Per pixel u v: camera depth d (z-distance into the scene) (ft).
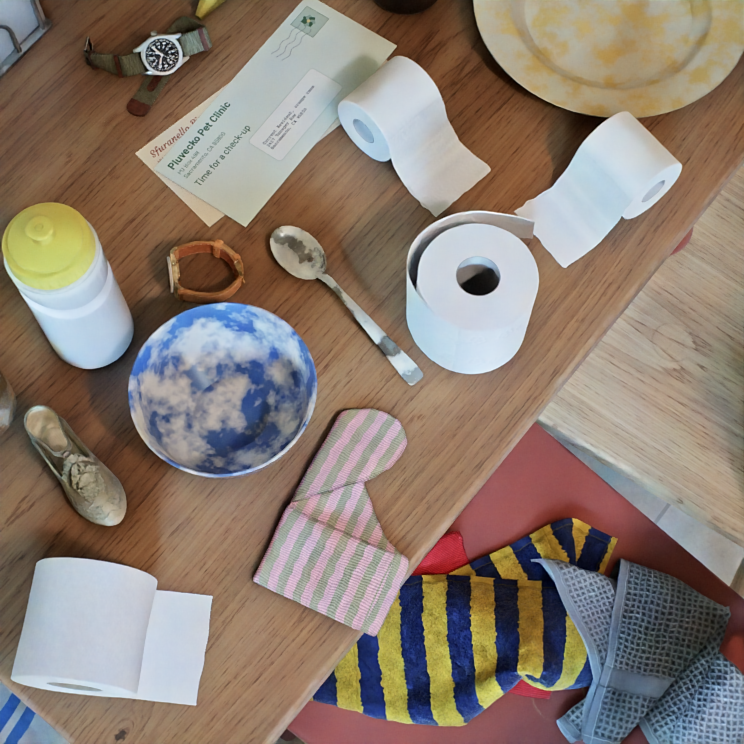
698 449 4.514
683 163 3.815
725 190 4.909
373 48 3.954
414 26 3.993
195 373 3.498
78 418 3.494
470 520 4.409
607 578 4.265
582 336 3.600
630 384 4.604
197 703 3.212
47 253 3.014
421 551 3.367
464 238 3.372
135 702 3.211
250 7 4.014
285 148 3.816
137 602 3.096
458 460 3.459
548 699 4.185
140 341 3.582
